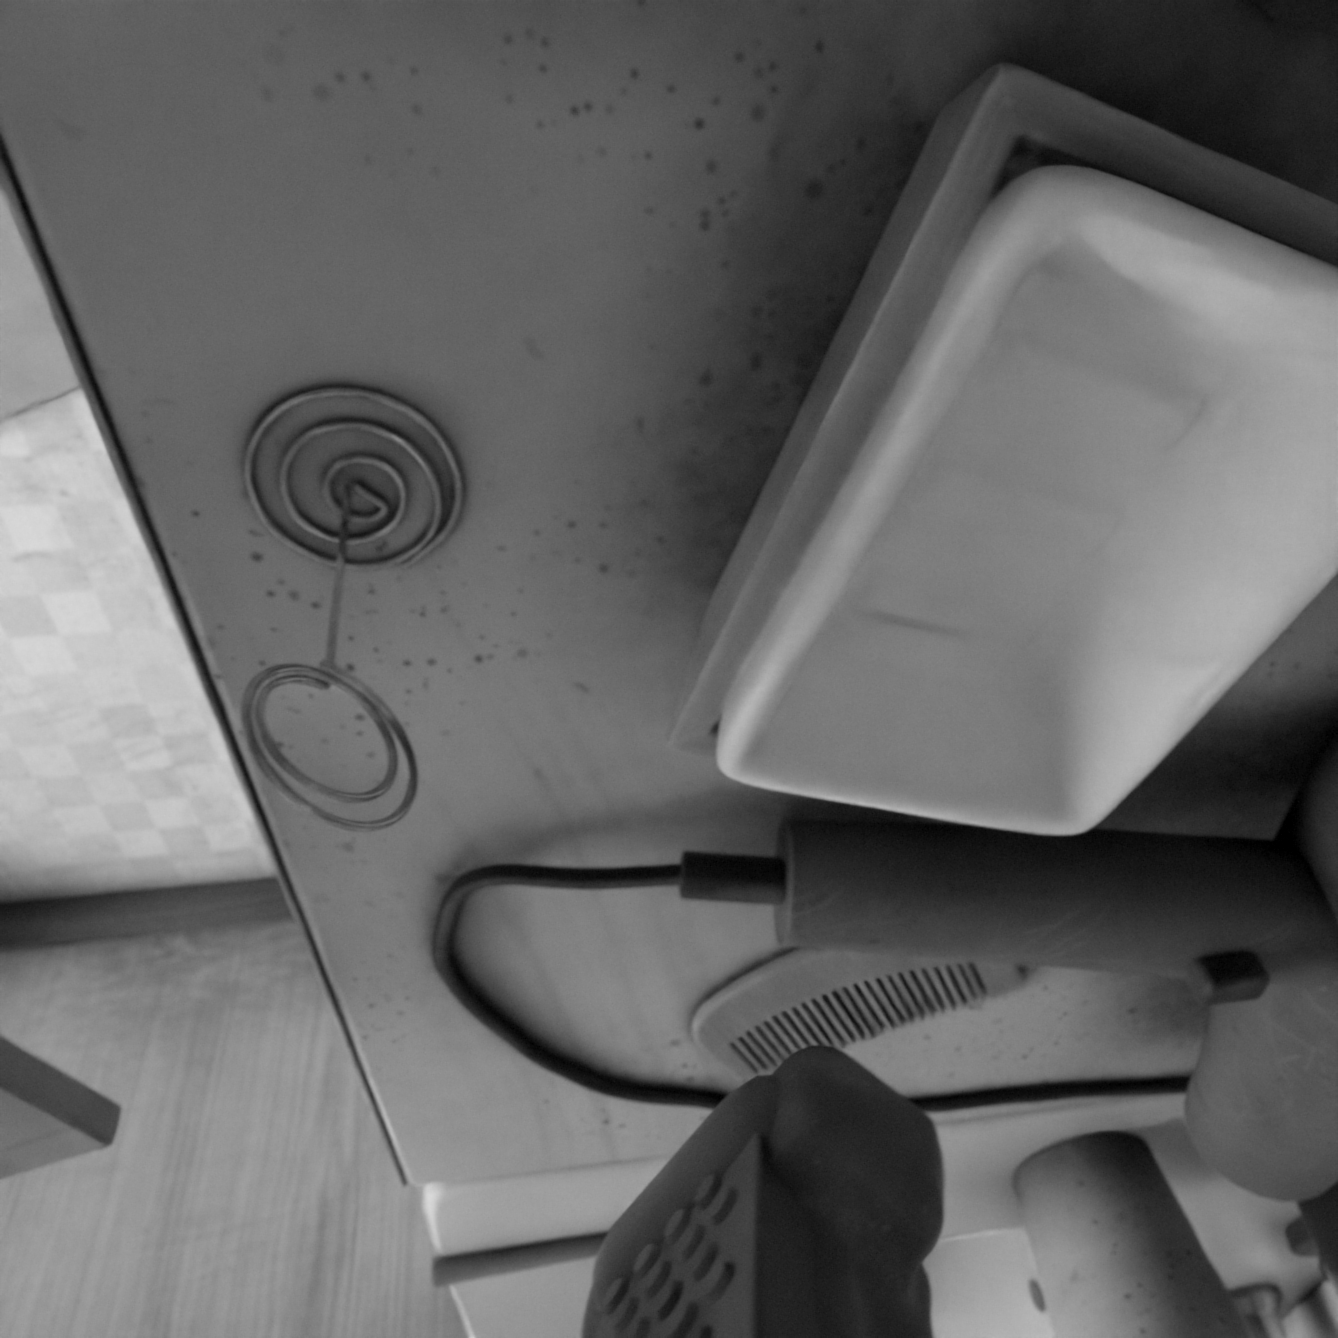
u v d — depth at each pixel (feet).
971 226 0.480
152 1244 3.636
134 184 0.537
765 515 0.620
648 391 0.646
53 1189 3.771
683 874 0.868
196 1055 4.145
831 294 0.619
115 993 4.344
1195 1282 1.309
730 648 0.630
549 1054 1.129
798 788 0.662
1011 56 0.546
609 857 0.936
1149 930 0.848
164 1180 3.794
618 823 0.907
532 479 0.676
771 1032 1.140
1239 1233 1.810
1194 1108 1.190
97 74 0.504
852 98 0.550
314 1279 3.556
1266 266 0.464
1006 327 0.564
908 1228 0.272
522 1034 1.095
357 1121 3.953
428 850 0.900
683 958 1.054
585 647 0.773
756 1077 0.310
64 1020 4.255
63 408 3.222
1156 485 0.646
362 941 0.973
